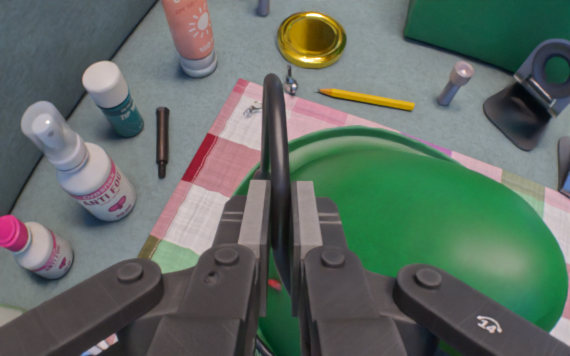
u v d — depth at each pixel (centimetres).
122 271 7.0
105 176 23.5
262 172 24.1
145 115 32.6
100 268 26.7
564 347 5.4
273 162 11.0
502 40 33.8
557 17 29.1
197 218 28.6
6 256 26.4
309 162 30.3
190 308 6.4
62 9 26.1
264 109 17.7
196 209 28.9
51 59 27.2
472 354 5.8
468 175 18.9
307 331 8.0
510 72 37.0
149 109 32.9
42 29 24.9
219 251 7.7
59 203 28.7
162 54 35.8
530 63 29.2
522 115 34.1
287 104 33.7
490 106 34.3
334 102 34.2
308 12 37.7
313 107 33.7
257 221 9.3
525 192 30.8
